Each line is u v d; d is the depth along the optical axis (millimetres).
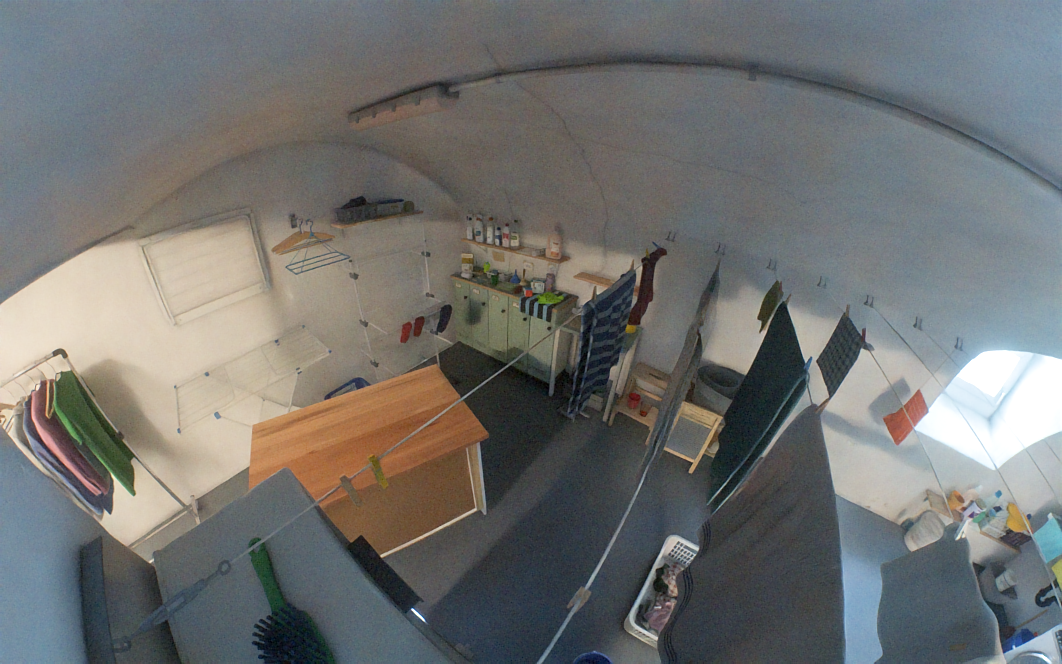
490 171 1972
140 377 1052
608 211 1948
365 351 2562
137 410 1051
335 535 427
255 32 133
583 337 1002
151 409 1133
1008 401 864
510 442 2378
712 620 464
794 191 924
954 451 1079
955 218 452
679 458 2284
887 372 1374
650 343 2546
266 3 102
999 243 359
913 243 716
